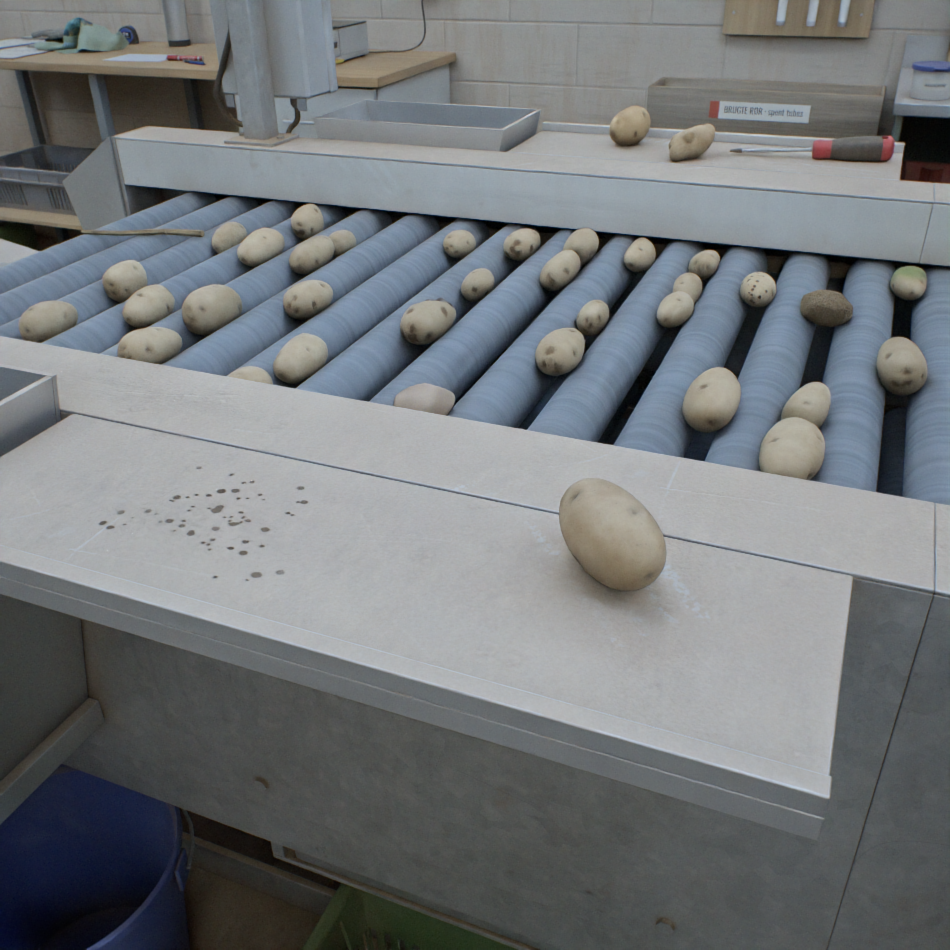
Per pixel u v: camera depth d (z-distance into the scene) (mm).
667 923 700
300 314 1056
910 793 558
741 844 634
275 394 699
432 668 427
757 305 1078
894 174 1215
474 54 3369
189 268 1265
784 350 947
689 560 513
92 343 1025
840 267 1230
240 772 834
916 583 492
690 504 561
